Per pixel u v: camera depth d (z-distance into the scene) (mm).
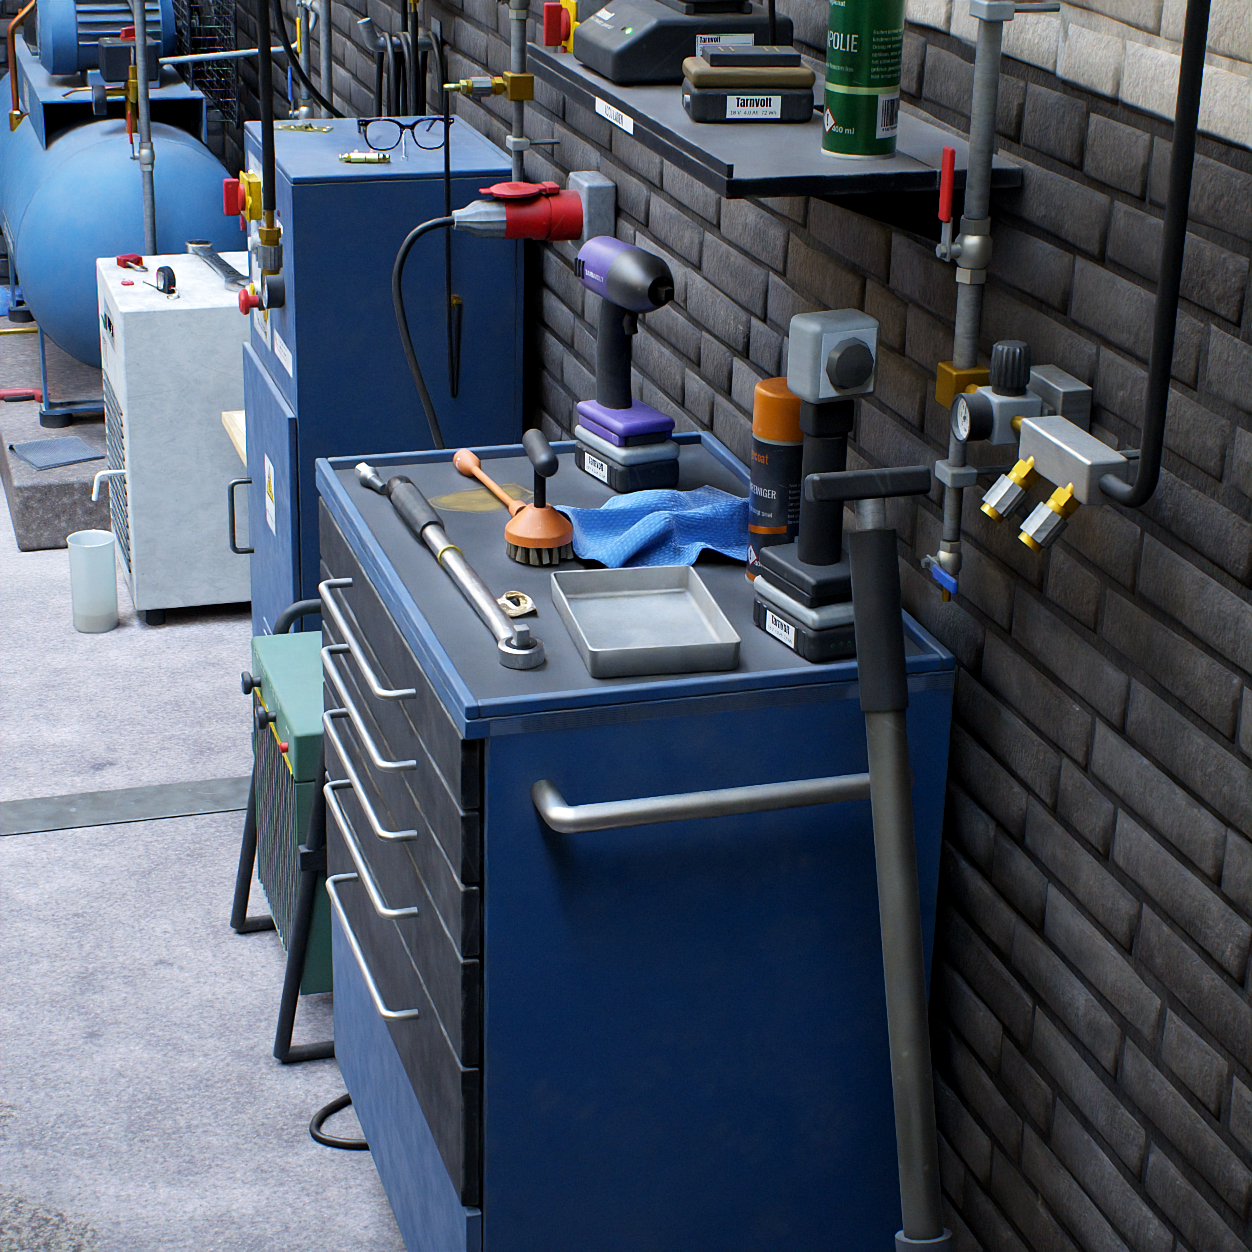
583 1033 2310
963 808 2402
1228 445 1878
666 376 3168
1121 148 1990
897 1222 2505
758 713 2240
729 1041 2362
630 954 2293
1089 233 2053
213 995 3481
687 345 3077
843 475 1941
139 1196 3037
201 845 3901
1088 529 2100
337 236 3567
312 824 3201
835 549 2292
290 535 3718
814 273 2649
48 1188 3048
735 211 2867
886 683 1949
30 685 4460
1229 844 1924
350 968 2869
